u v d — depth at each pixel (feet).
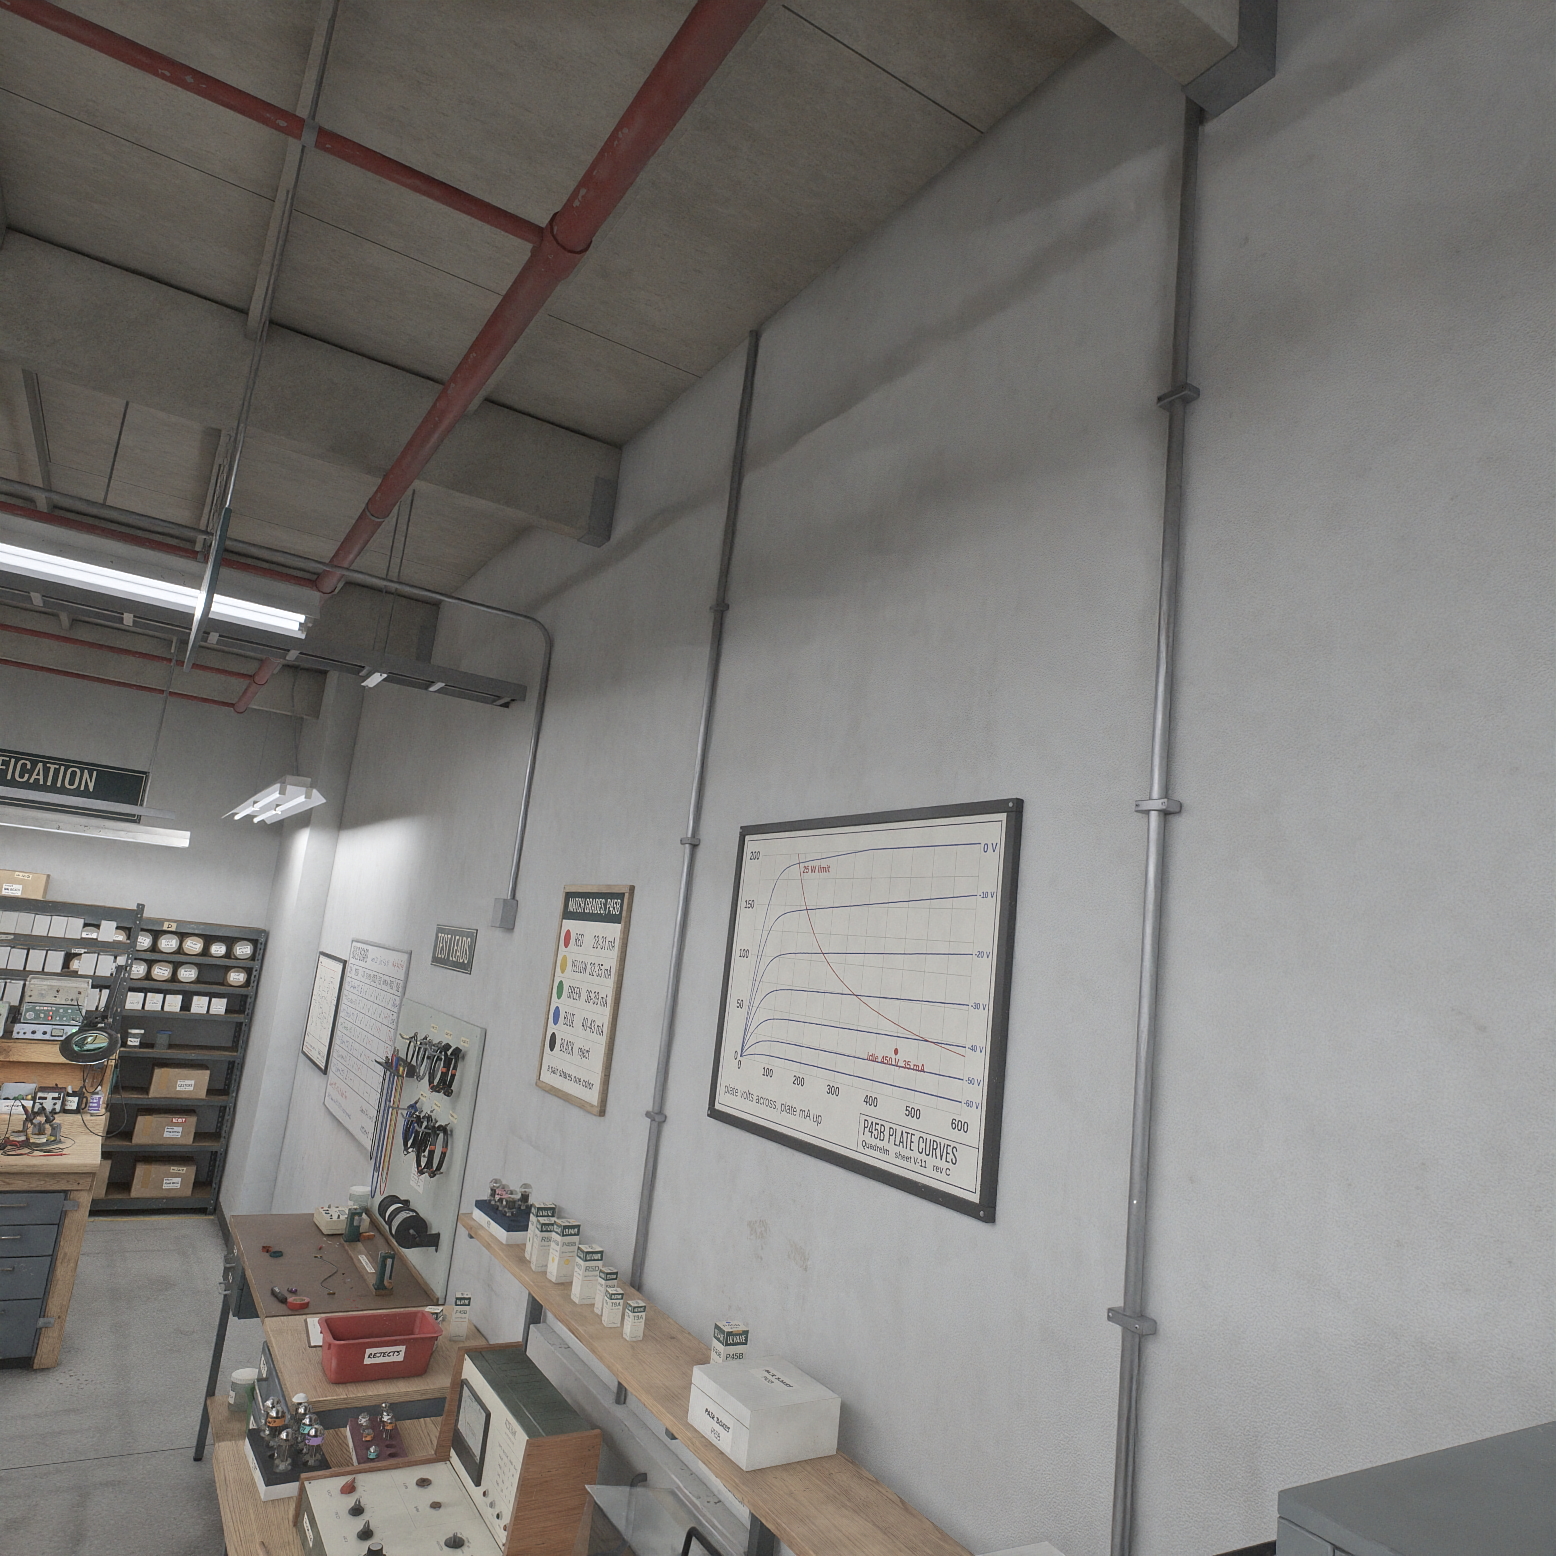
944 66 6.537
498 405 11.284
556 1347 8.867
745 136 7.273
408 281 9.361
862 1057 6.255
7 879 22.917
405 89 7.191
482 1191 11.455
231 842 26.523
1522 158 3.961
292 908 23.053
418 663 12.751
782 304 9.096
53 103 7.684
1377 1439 3.585
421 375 10.957
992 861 5.624
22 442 13.783
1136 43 4.947
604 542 11.880
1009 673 5.840
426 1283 12.181
